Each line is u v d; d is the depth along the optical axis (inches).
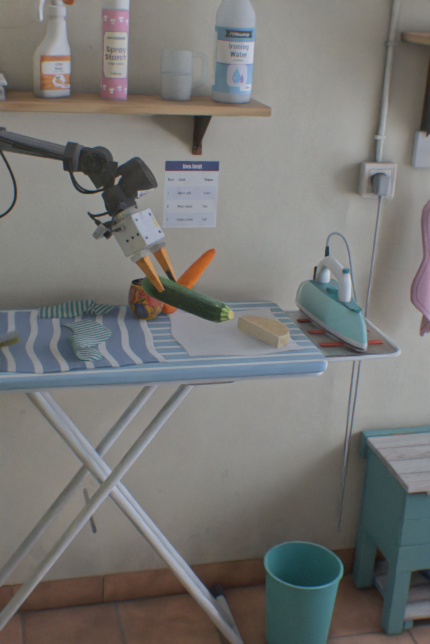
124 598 99.16
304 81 84.61
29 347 75.32
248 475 97.95
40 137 80.31
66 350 75.13
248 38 77.07
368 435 98.54
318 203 89.17
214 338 79.25
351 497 102.44
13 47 77.20
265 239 89.05
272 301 91.55
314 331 83.79
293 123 85.73
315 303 85.16
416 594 99.73
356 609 99.94
